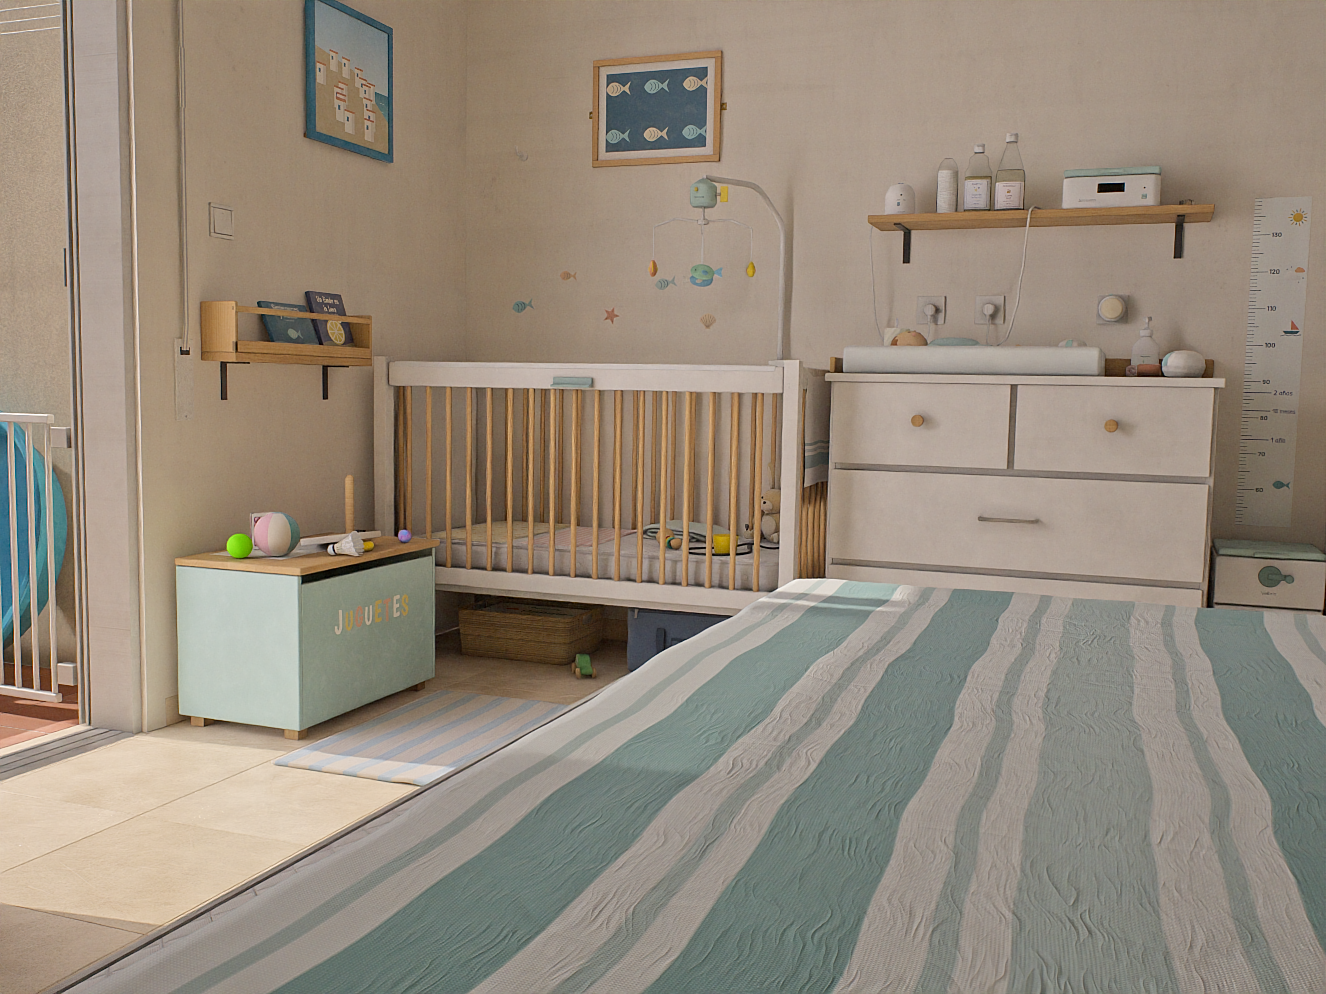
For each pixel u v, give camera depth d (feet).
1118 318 11.406
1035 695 3.498
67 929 6.226
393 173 12.489
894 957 1.860
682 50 12.810
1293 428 11.068
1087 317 11.614
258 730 9.830
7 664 11.916
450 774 2.848
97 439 9.527
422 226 13.038
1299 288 10.960
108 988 1.707
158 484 9.694
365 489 12.312
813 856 2.257
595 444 11.226
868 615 4.702
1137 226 11.395
